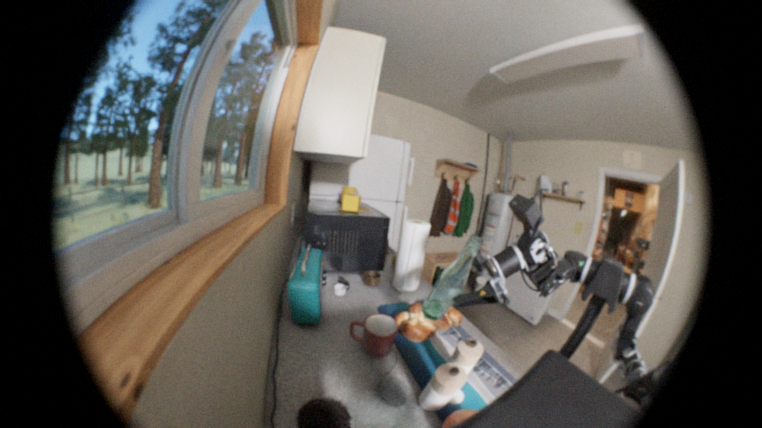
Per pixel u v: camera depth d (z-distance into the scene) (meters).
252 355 0.209
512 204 0.280
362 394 0.254
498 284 0.266
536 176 2.045
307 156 0.853
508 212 2.166
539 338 1.195
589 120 0.799
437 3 0.469
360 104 0.689
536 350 1.043
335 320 0.488
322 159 0.971
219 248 0.209
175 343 0.055
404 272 0.695
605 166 0.936
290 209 0.786
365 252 0.796
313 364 0.311
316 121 0.652
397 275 0.716
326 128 0.673
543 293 0.332
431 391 0.214
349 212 0.784
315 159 0.991
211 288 0.139
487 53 0.784
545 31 0.329
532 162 2.092
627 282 0.150
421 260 0.691
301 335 0.394
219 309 0.148
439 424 0.178
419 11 0.565
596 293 0.247
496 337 1.373
